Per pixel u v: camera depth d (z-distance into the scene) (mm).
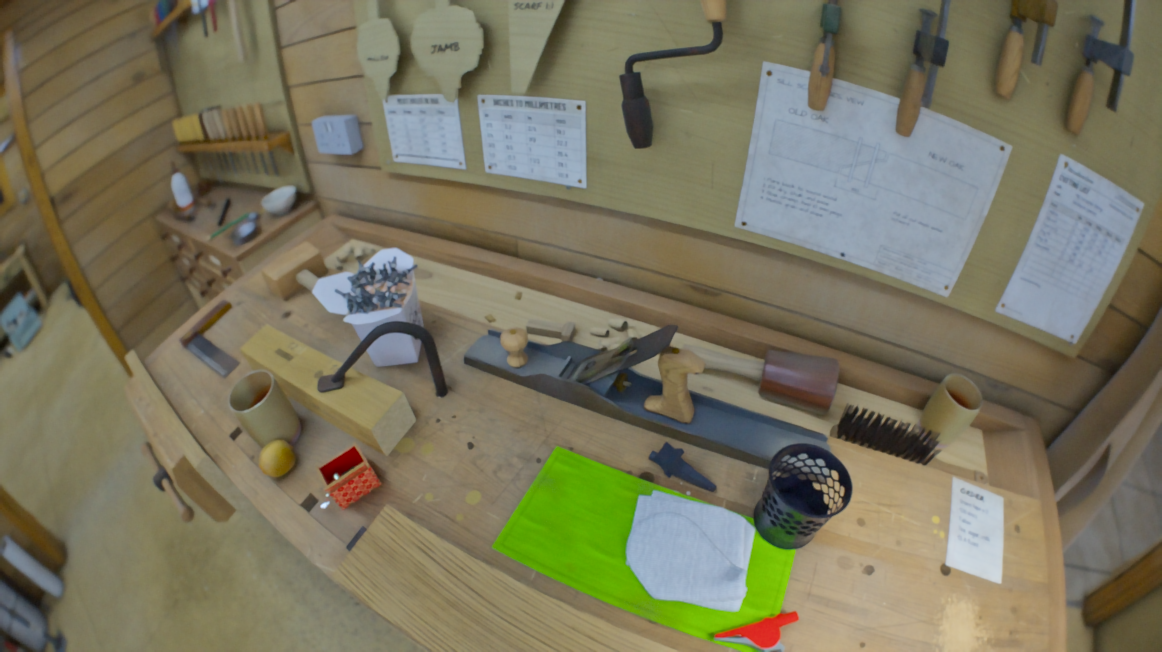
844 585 427
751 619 406
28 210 1923
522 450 574
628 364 551
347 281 643
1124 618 625
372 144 907
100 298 1078
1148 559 606
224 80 959
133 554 1026
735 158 603
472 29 591
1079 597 904
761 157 585
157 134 1133
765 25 466
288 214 1082
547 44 600
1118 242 351
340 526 474
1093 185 342
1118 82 200
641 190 702
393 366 680
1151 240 316
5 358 1706
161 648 802
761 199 624
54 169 703
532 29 559
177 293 1471
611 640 371
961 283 542
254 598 1062
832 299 689
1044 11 215
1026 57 314
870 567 438
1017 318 517
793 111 523
